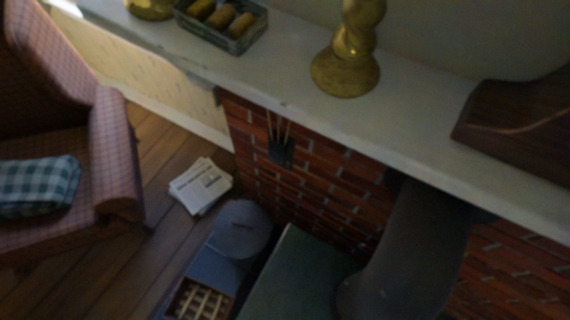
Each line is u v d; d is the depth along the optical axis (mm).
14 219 1347
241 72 465
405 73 469
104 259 1716
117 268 1694
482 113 375
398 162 408
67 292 1640
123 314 1591
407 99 445
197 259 1712
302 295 967
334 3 473
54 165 1351
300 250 1033
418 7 417
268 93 446
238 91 472
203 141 2095
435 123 424
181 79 1630
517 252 781
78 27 1770
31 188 1308
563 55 386
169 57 500
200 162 1933
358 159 791
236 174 1976
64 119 1604
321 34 509
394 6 431
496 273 906
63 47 1286
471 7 389
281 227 1807
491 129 359
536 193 377
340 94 433
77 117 1619
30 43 1101
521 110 358
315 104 438
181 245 1753
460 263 600
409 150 403
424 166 393
